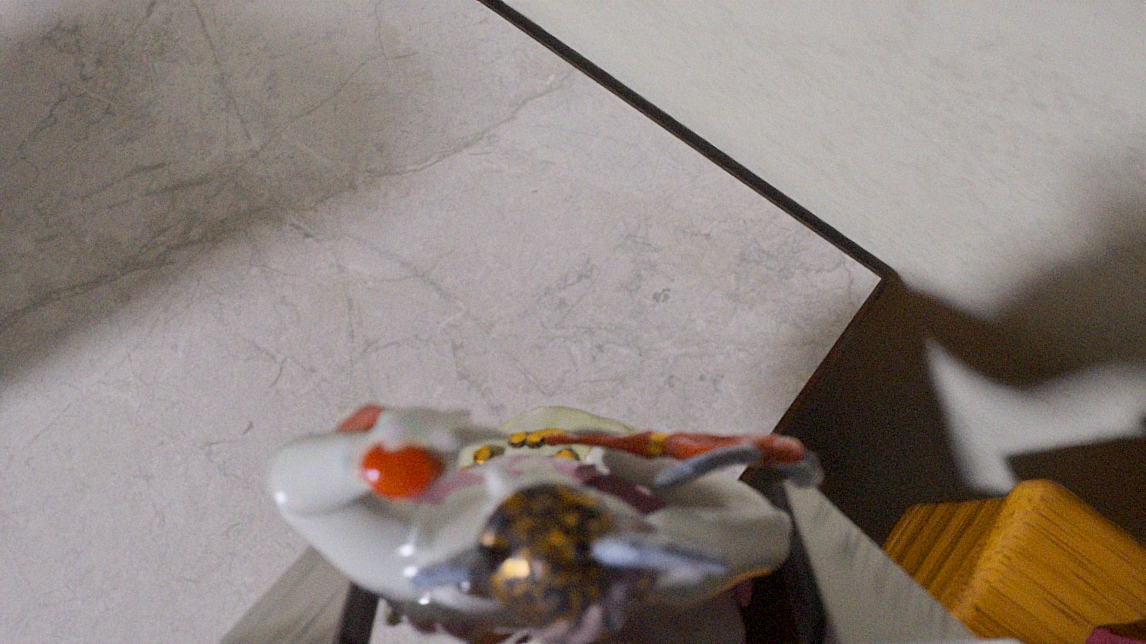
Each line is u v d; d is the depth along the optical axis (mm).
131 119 323
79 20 332
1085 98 191
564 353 303
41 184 318
